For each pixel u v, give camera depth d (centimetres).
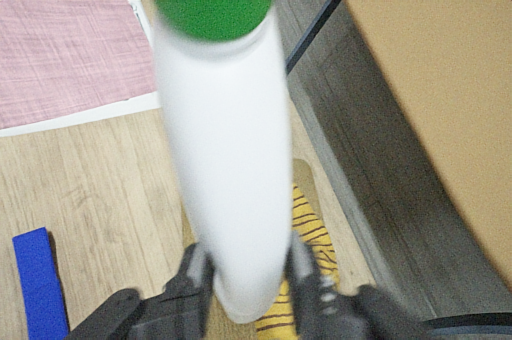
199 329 8.3
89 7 51.9
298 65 72.3
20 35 43.9
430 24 35.9
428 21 36.0
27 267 33.4
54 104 42.3
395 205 59.9
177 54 8.8
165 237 43.7
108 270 38.1
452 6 34.2
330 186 69.8
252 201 10.4
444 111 36.1
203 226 11.9
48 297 33.5
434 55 36.0
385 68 40.4
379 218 62.8
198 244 13.8
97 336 8.9
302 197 59.9
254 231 11.1
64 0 49.8
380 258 64.1
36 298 33.0
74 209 38.7
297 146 68.9
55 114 41.9
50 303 33.4
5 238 34.5
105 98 46.9
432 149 37.7
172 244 43.9
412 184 56.9
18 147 38.3
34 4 46.9
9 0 45.3
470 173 35.3
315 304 10.1
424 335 9.0
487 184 34.4
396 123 57.3
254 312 16.2
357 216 66.6
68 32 47.9
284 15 73.1
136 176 44.9
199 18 7.5
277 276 14.0
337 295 11.4
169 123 10.5
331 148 68.9
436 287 56.7
